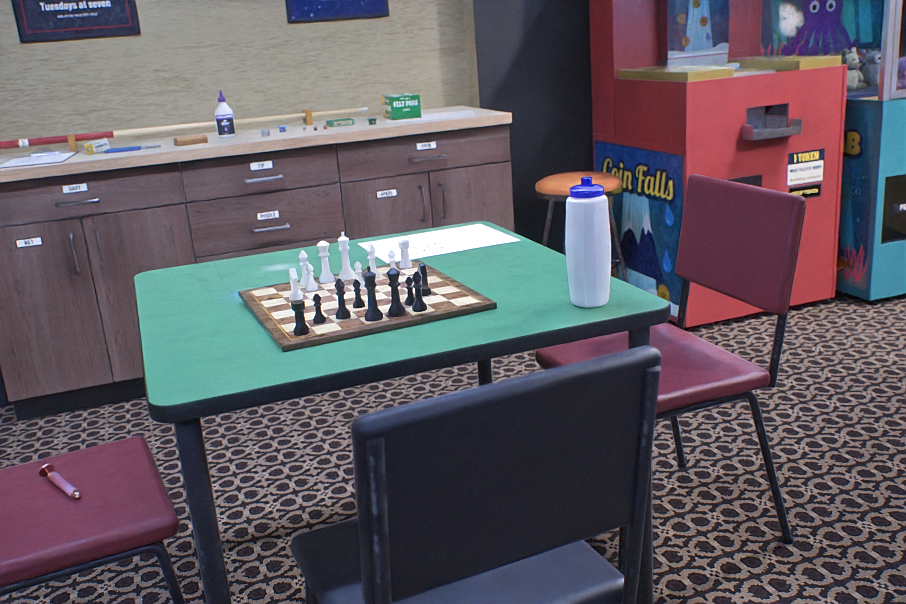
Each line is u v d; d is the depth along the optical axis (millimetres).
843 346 3332
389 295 1737
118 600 2132
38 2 3311
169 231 3185
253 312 1715
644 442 1162
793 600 1945
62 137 3356
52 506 1657
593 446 1136
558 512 1157
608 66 3776
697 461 2572
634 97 3627
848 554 2090
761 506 2317
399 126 3351
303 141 3242
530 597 1289
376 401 3164
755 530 2214
